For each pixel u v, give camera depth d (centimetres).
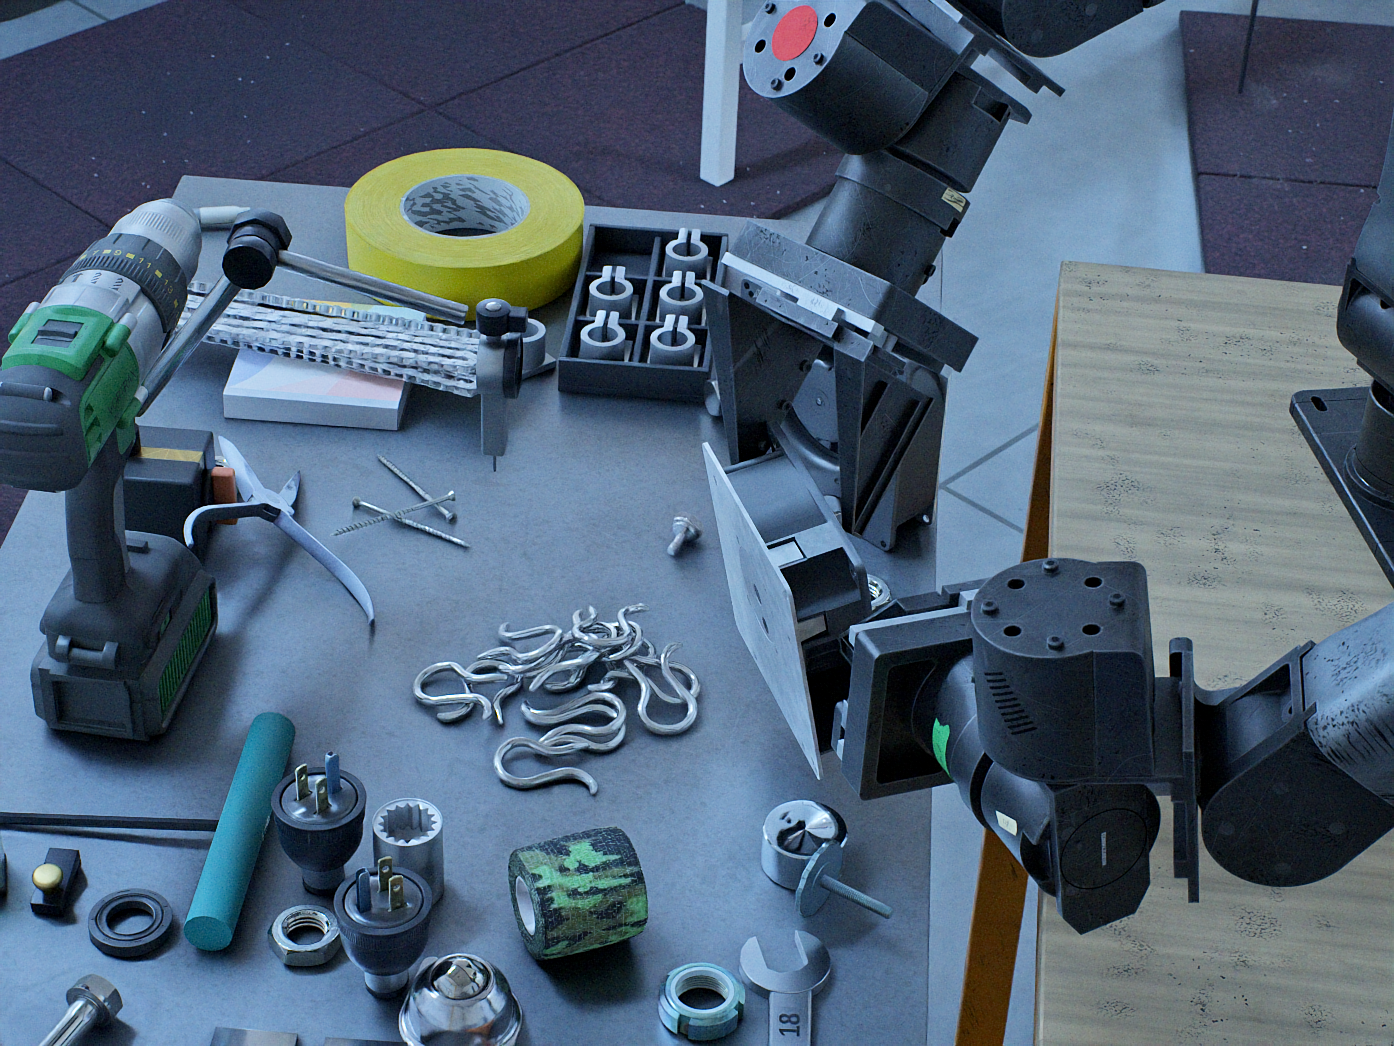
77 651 128.5
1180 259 342.3
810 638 121.2
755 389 126.4
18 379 116.5
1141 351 163.3
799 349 127.4
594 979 120.2
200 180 176.4
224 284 134.8
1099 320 166.0
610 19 386.8
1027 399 315.0
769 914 123.9
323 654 137.7
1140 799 101.0
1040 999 120.0
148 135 354.0
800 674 121.5
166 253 127.2
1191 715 99.2
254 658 137.3
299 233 171.4
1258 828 100.3
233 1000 118.4
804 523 122.1
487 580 143.2
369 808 128.6
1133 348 163.5
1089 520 149.1
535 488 150.1
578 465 152.0
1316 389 158.8
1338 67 383.1
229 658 137.2
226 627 139.2
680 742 133.3
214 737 132.3
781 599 120.0
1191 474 153.0
